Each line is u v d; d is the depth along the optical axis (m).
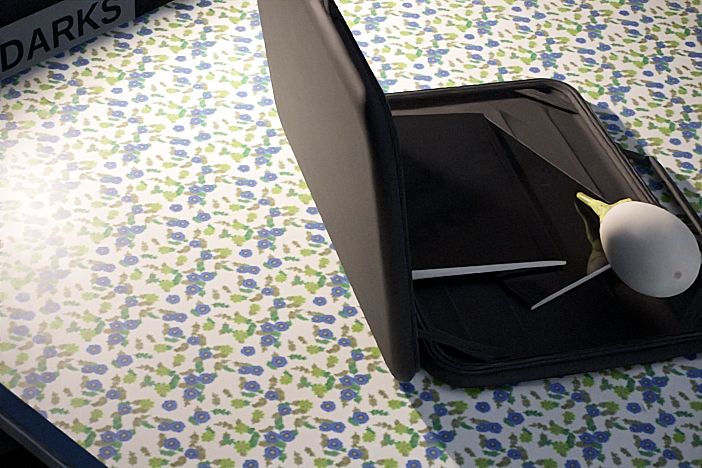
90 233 1.165
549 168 1.255
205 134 1.279
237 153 1.262
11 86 1.308
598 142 1.296
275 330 1.099
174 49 1.377
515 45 1.434
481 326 1.107
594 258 1.169
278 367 1.070
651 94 1.389
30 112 1.281
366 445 1.020
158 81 1.334
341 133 0.969
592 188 1.250
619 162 1.268
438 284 1.138
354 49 0.919
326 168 1.080
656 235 1.063
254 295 1.127
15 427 1.083
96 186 1.211
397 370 1.031
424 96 1.321
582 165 1.274
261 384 1.055
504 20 1.468
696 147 1.329
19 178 1.210
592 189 1.249
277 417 1.032
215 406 1.035
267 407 1.039
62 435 1.009
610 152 1.280
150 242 1.163
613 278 1.163
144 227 1.177
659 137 1.336
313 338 1.096
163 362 1.064
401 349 1.009
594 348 1.086
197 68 1.356
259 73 1.358
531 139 1.298
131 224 1.178
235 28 1.414
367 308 1.074
